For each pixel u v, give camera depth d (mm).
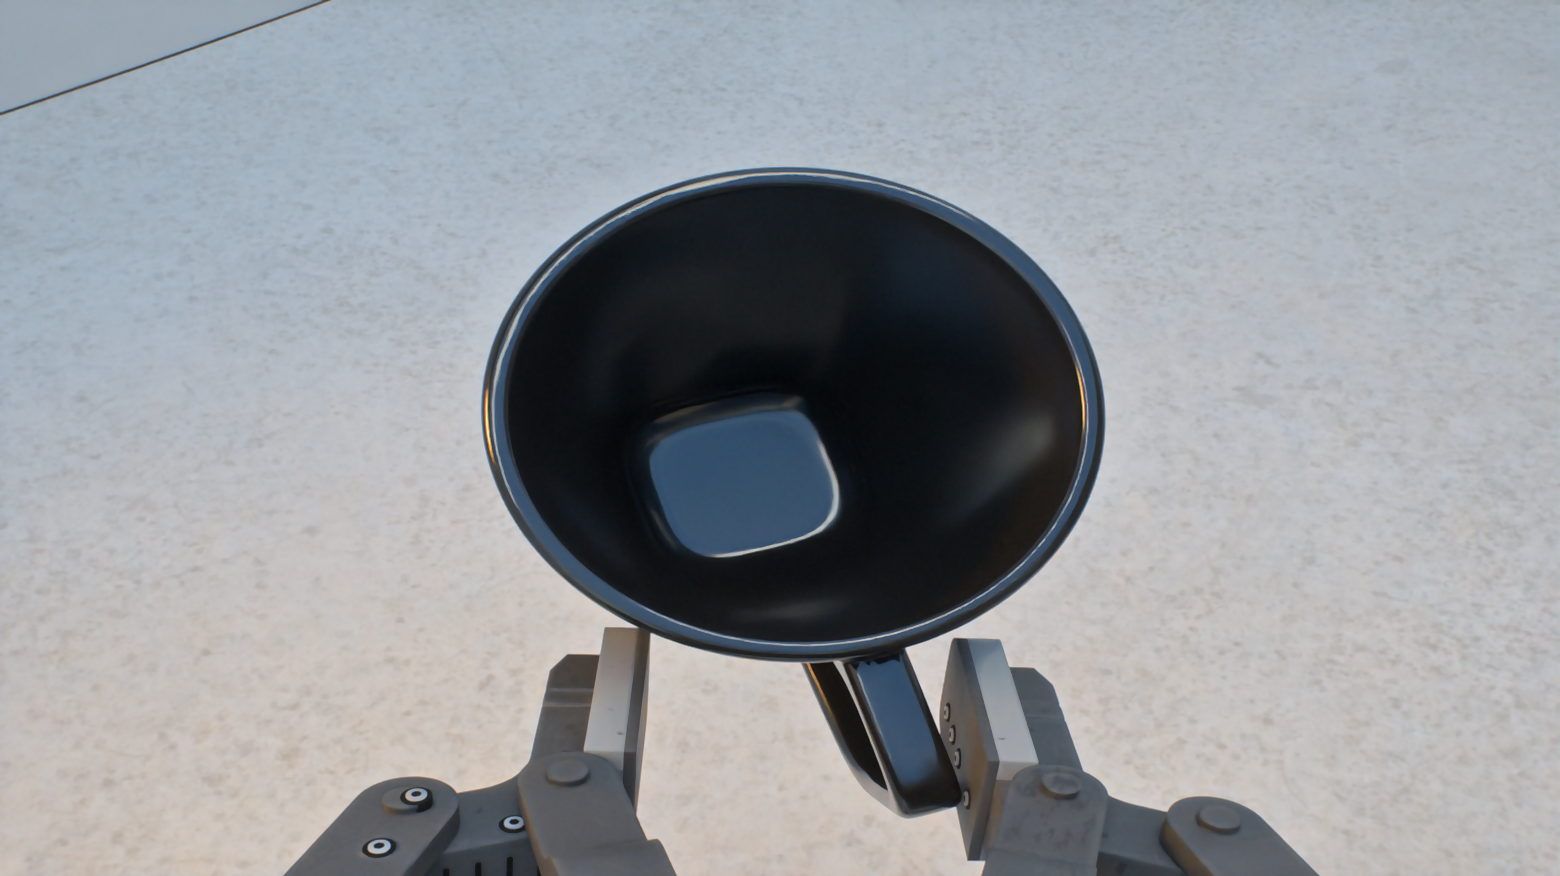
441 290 649
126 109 740
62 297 645
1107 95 744
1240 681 503
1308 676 505
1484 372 605
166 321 635
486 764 484
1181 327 627
